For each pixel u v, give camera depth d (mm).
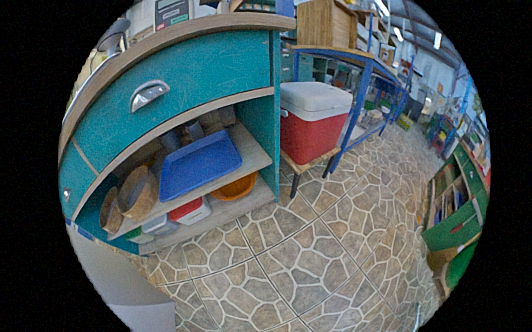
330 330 197
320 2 213
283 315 318
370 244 535
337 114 441
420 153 1141
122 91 71
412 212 595
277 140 404
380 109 1796
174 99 164
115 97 64
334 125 489
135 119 126
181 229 539
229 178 438
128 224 252
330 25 317
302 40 530
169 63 110
